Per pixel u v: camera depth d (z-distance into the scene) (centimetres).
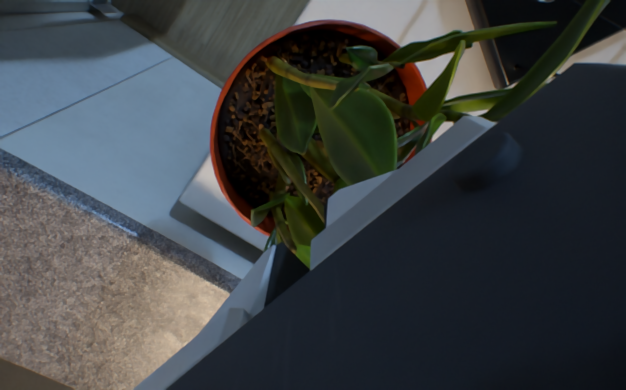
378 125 13.5
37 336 43.5
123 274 41.6
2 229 39.6
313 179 23.5
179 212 50.0
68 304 42.4
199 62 108.9
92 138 51.9
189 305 43.0
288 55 21.1
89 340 43.9
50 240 40.1
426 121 15.6
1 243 40.0
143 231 41.1
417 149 14.0
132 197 46.9
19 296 41.9
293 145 17.5
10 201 38.7
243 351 5.1
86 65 68.3
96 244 40.4
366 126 13.9
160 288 42.2
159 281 42.0
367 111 14.2
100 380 45.6
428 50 15.9
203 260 43.0
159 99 75.4
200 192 45.5
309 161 21.3
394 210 5.1
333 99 13.6
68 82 60.0
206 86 100.2
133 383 45.9
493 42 39.4
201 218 51.9
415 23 40.6
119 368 45.2
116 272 41.5
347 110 14.9
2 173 37.9
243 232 47.2
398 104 18.3
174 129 68.7
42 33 68.2
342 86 14.0
